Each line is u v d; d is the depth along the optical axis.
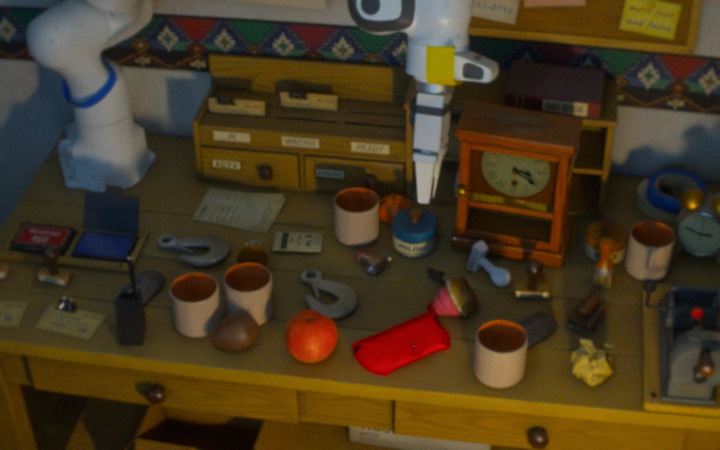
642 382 1.933
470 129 2.046
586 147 2.283
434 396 1.926
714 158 2.347
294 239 2.221
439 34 1.736
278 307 2.086
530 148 2.032
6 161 2.636
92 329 2.036
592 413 1.896
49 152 2.602
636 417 1.887
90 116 2.272
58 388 2.092
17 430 2.202
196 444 2.572
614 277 2.144
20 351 2.023
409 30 1.756
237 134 2.301
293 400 2.010
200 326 2.003
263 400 2.022
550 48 2.265
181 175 2.400
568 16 2.208
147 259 2.190
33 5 2.385
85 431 2.605
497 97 2.214
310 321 1.953
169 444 2.373
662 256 2.093
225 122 2.310
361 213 2.165
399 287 2.127
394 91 2.351
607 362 1.927
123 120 2.305
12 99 2.533
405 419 1.995
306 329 1.934
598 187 2.304
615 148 2.372
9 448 2.237
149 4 2.241
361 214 2.166
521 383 1.936
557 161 2.034
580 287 2.123
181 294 2.048
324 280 2.122
